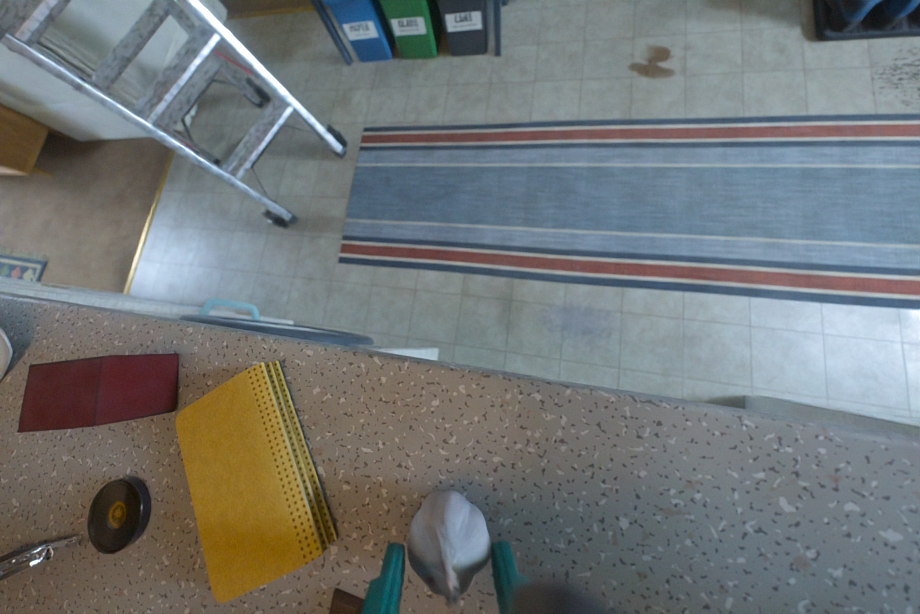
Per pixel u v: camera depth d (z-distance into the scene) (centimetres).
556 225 112.5
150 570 22.5
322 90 147.9
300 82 151.7
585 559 17.6
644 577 16.9
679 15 119.8
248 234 139.4
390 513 20.1
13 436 27.5
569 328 104.9
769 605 15.7
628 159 112.1
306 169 140.3
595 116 118.3
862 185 96.2
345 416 22.0
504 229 116.0
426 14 119.6
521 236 114.2
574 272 108.0
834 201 96.8
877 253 92.0
